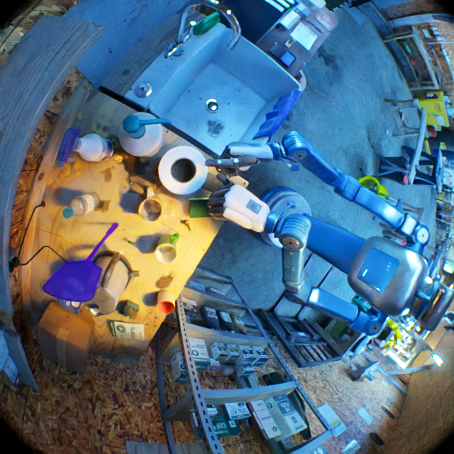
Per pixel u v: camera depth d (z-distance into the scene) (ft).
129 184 1.931
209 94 2.849
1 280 0.490
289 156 1.745
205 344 3.080
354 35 4.753
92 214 1.861
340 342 9.997
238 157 1.728
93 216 1.873
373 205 2.287
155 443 1.302
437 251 13.848
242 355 3.158
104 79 1.479
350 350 7.228
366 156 7.023
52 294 0.674
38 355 1.361
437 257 13.176
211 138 3.138
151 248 2.249
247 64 2.380
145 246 2.214
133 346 2.618
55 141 1.290
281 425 1.741
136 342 2.611
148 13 1.004
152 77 1.693
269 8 1.247
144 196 2.035
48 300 1.848
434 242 20.679
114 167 1.809
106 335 2.377
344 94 5.665
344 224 7.680
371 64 5.605
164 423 1.596
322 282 8.279
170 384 2.856
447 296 1.144
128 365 2.711
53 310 1.732
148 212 2.085
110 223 1.976
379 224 8.954
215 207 1.701
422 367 4.796
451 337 4.277
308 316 9.067
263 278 6.930
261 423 1.688
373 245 2.517
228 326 4.099
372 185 7.040
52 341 1.420
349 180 2.388
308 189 6.373
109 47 1.058
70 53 0.364
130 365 2.743
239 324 4.374
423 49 3.206
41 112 0.442
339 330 8.341
